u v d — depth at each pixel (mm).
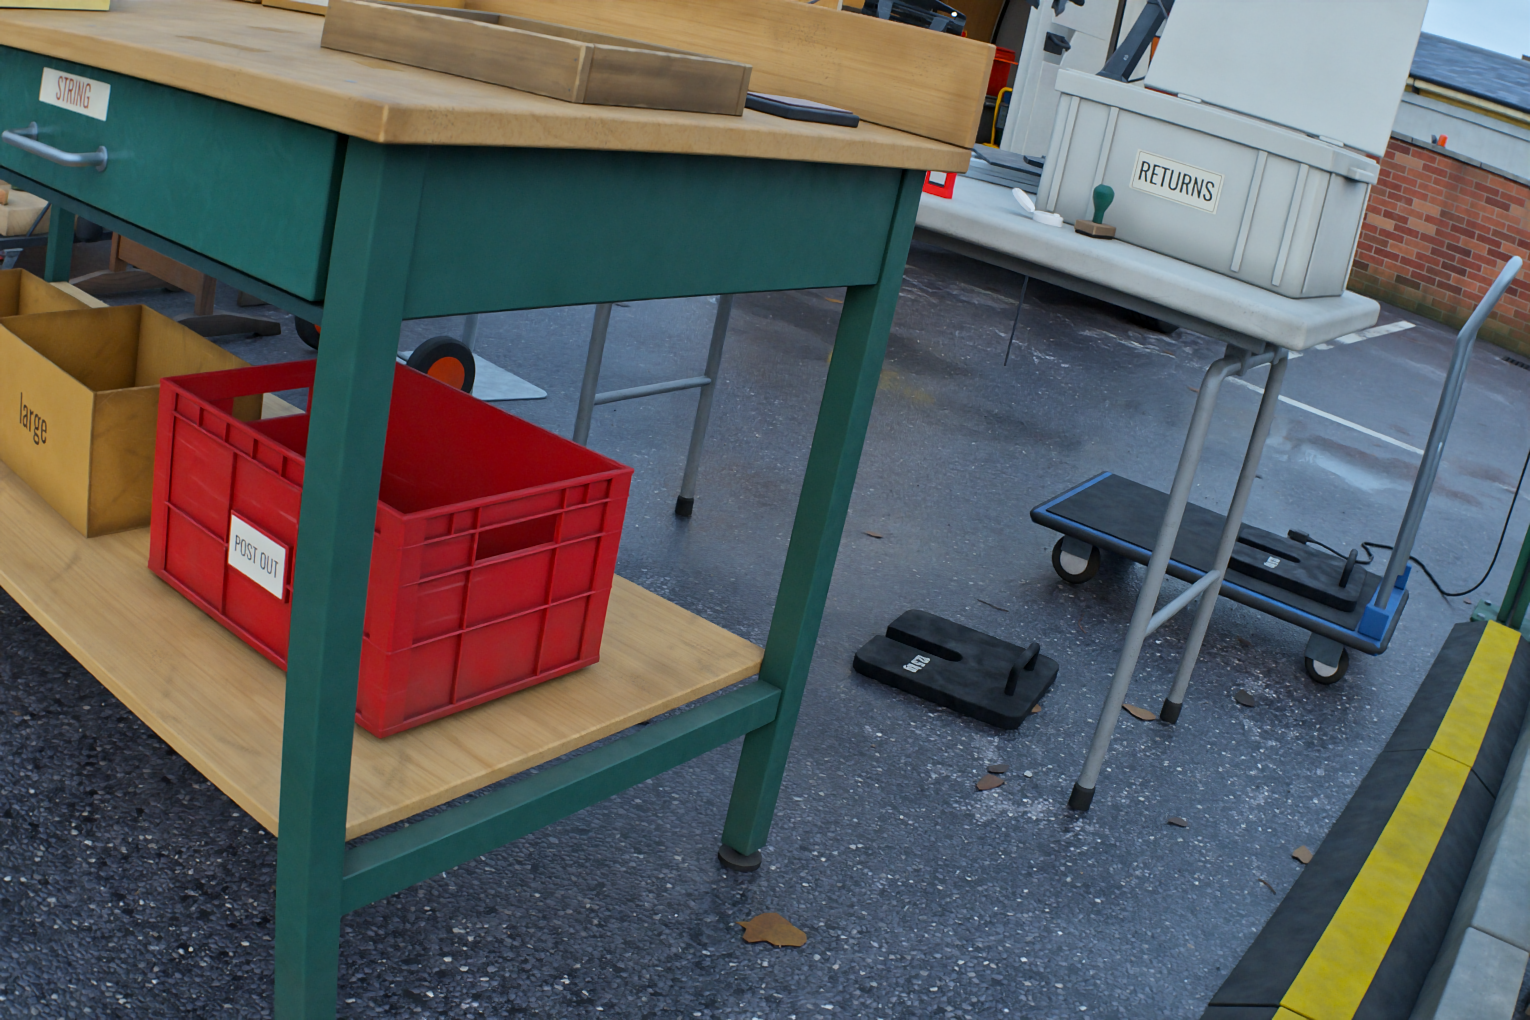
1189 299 1686
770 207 1250
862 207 1371
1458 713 2458
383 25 1118
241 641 1379
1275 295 1768
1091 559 2797
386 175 887
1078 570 2813
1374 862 1860
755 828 1650
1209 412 1784
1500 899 1693
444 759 1268
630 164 1082
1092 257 1747
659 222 1135
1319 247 1801
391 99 849
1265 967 1613
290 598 1303
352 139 894
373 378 942
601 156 1052
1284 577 2638
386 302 927
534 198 1012
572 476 1465
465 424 1545
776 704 1591
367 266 903
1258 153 1769
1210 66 2104
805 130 1201
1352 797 2141
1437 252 9961
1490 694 2587
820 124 1307
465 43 1071
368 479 971
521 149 983
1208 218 1827
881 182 1383
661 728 1451
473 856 1231
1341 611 2591
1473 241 9770
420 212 929
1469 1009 1433
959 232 1840
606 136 996
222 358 1689
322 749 1023
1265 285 1795
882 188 1388
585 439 2400
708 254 1202
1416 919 1745
